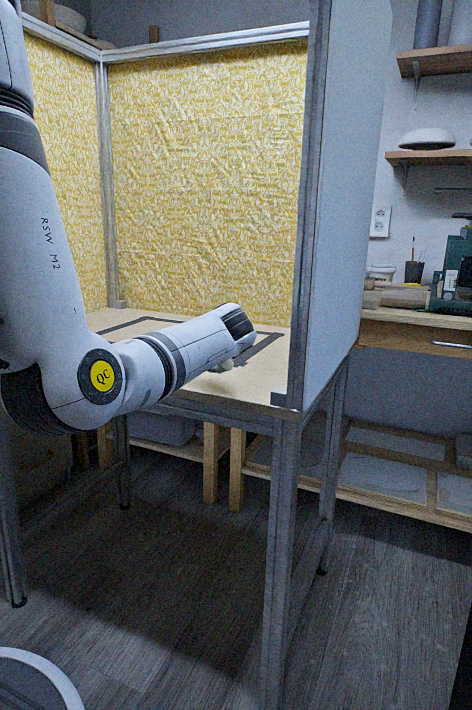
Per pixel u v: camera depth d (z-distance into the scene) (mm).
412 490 1572
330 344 911
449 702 1104
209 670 1167
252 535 1663
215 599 1382
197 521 1731
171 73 1313
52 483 1908
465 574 1506
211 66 1262
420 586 1451
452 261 1312
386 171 1881
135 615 1320
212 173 1340
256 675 1157
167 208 1429
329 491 1393
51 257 366
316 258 707
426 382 2032
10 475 1230
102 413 385
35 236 358
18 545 1292
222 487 1951
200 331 558
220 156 1317
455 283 1323
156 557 1545
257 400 826
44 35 1166
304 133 667
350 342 1159
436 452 1880
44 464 1807
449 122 1750
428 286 1901
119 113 1412
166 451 1853
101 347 393
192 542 1620
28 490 1748
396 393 2099
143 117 1383
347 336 1100
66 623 1289
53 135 1271
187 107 1320
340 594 1413
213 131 1307
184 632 1271
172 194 1410
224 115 1282
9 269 348
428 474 1719
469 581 1477
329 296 837
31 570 1475
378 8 889
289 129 1221
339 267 887
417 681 1153
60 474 1945
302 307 742
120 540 1620
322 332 823
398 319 1325
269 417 824
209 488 1803
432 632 1291
